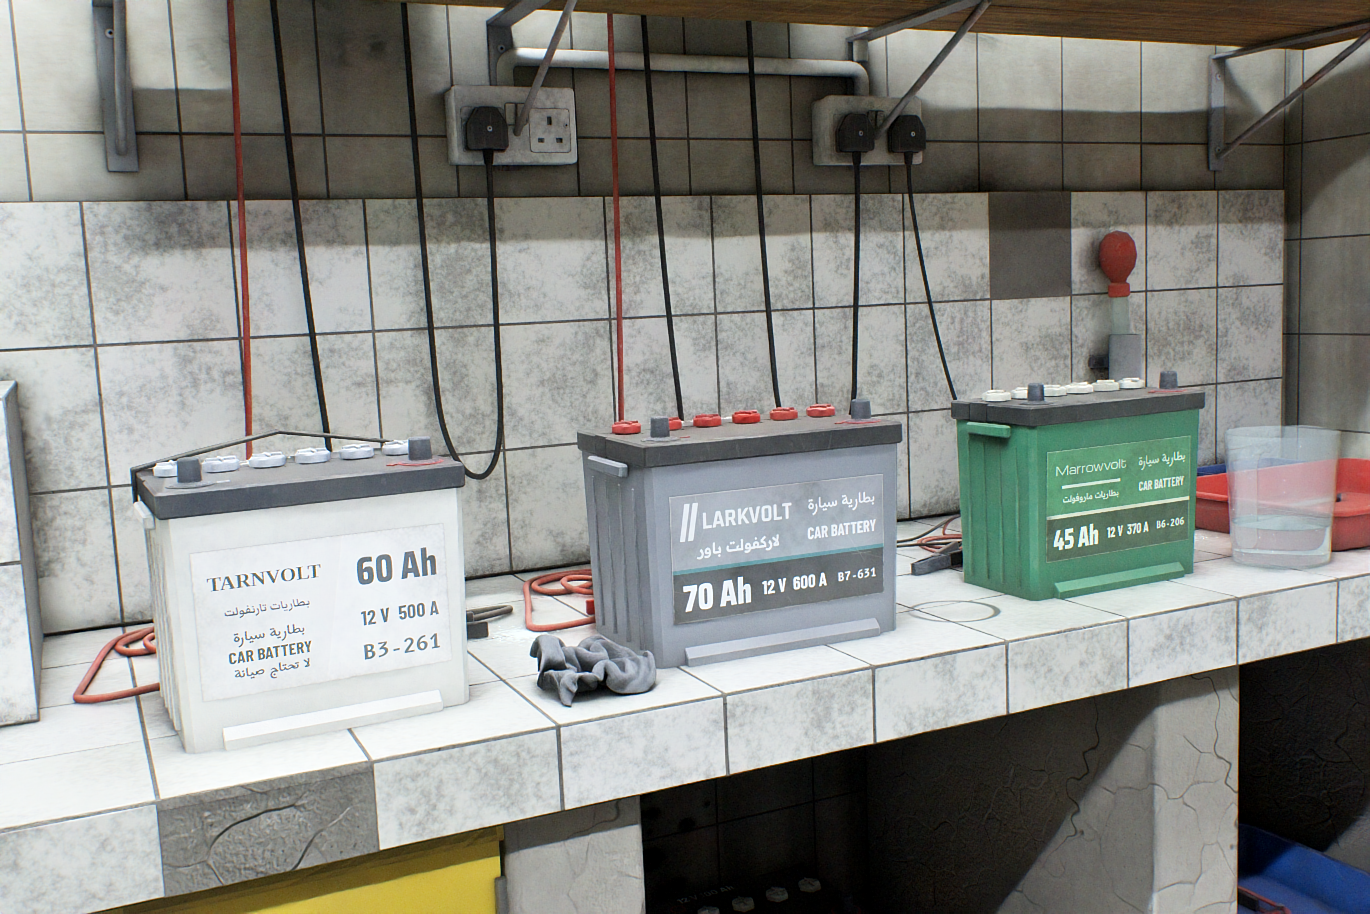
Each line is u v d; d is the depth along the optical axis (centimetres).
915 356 181.4
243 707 100.2
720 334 168.3
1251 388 209.3
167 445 141.4
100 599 140.0
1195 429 141.3
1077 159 191.6
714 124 166.4
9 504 106.0
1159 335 200.0
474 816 100.0
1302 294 209.5
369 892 100.2
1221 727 137.5
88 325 137.0
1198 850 137.8
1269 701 205.6
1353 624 140.2
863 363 177.9
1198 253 201.8
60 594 138.3
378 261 149.1
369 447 112.4
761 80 168.7
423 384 152.6
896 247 178.4
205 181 141.6
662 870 173.5
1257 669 207.1
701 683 111.2
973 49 182.0
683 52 163.7
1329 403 206.9
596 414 162.1
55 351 135.9
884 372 179.5
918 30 178.0
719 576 116.9
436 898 102.5
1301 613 136.6
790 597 120.2
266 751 98.8
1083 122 191.4
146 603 142.0
